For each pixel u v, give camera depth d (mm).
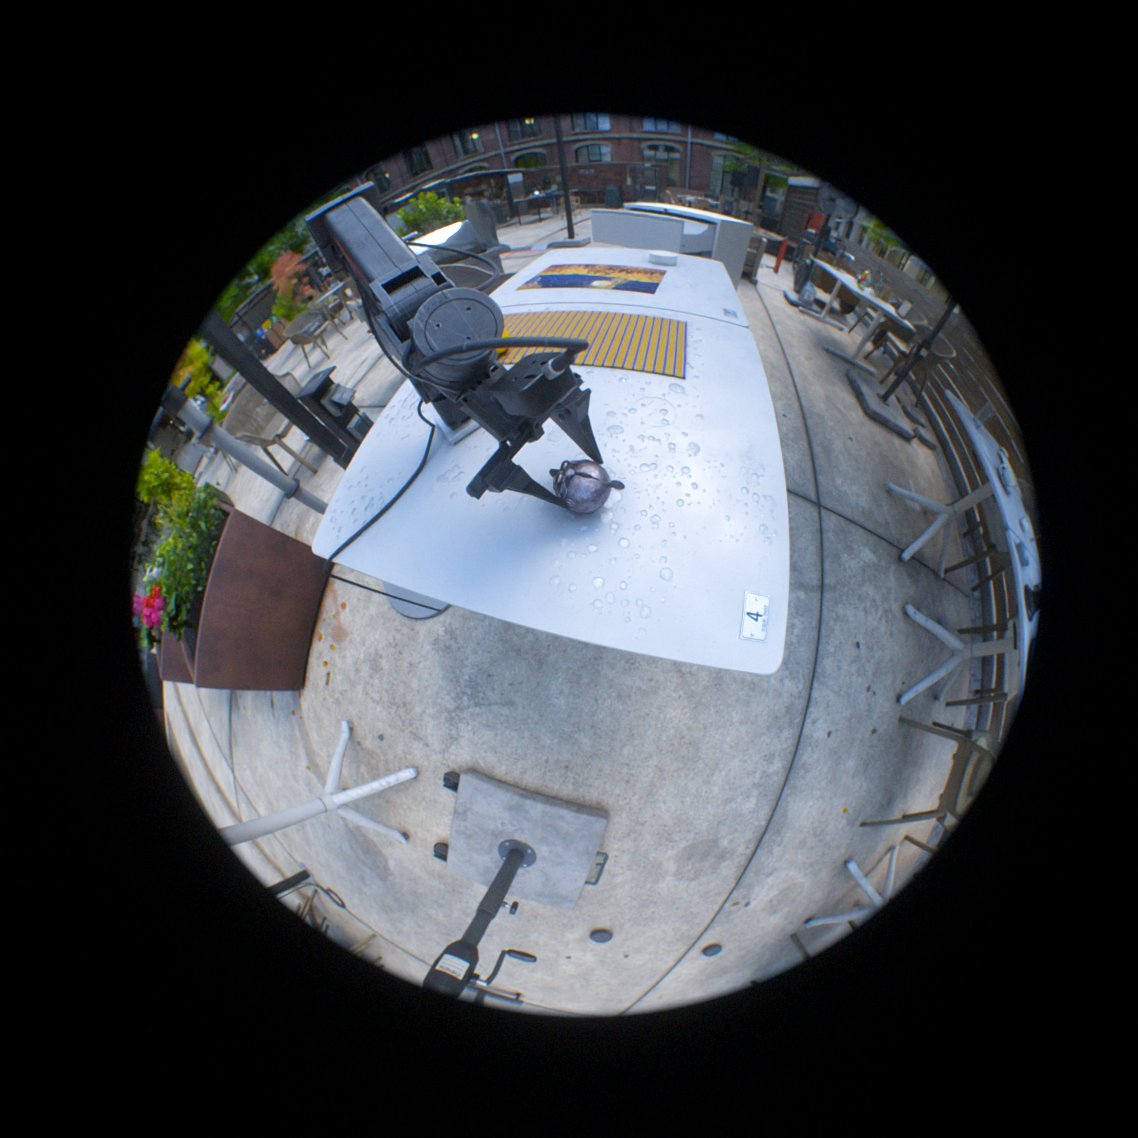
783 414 1274
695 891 631
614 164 3312
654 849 735
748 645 278
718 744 854
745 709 882
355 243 94
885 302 885
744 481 338
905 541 991
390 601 1090
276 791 781
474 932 279
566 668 987
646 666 967
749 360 420
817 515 1081
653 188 4141
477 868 669
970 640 725
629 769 857
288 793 790
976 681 621
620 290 539
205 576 504
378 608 1109
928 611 858
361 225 85
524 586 318
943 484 1068
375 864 691
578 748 895
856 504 1081
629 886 676
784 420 1260
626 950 510
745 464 345
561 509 343
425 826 795
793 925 406
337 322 3032
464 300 125
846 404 1304
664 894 643
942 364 850
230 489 1771
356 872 650
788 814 706
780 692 883
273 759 859
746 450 352
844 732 782
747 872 631
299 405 681
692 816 770
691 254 925
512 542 335
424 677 1005
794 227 2178
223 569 549
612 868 716
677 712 908
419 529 353
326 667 1037
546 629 302
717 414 375
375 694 990
